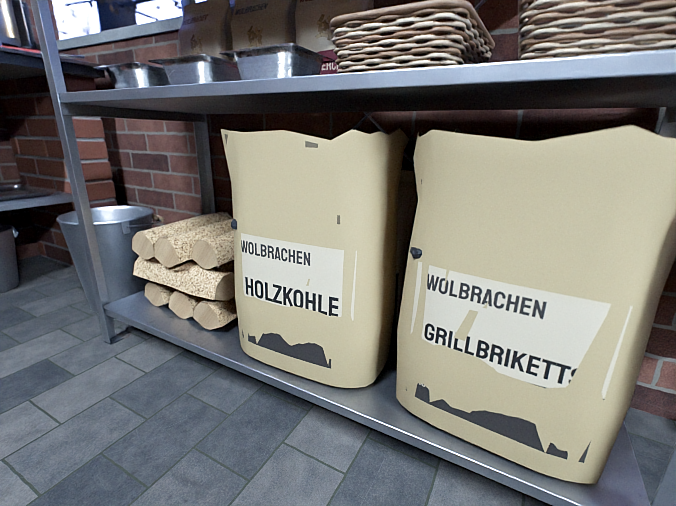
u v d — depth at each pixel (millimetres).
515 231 465
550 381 485
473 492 639
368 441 741
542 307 468
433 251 540
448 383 574
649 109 696
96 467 671
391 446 730
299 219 630
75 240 1134
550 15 413
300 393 719
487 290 502
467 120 856
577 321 451
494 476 554
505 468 553
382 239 635
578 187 415
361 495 629
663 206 389
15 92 1486
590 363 456
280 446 724
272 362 761
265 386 896
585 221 422
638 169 385
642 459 713
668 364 792
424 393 608
